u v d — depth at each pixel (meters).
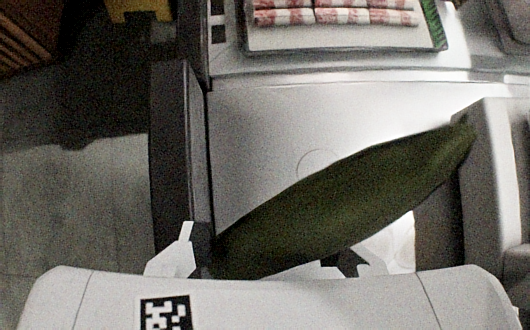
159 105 0.296
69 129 1.268
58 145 1.259
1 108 1.286
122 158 1.251
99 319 0.108
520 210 0.286
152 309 0.114
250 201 0.384
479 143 0.319
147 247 1.205
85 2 1.355
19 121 1.276
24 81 1.303
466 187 0.352
